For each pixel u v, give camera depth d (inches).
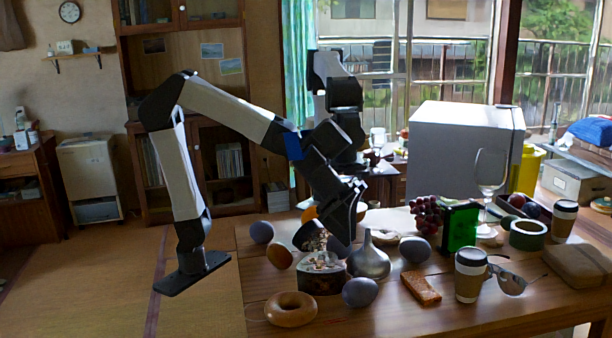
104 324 79.03
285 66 122.75
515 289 37.29
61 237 109.66
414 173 74.59
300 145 35.44
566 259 40.49
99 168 108.84
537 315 36.10
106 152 107.70
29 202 101.43
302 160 36.16
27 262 99.21
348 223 36.47
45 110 108.90
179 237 38.13
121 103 114.20
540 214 51.84
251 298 37.79
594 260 40.35
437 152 72.00
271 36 117.77
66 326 78.07
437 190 74.80
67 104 110.04
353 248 45.76
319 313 35.96
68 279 92.85
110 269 96.89
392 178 97.64
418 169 74.10
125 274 94.99
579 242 43.98
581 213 124.94
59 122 111.32
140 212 125.43
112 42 106.96
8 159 95.76
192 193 36.95
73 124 112.67
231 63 116.70
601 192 130.40
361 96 39.79
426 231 46.64
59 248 105.85
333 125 35.30
